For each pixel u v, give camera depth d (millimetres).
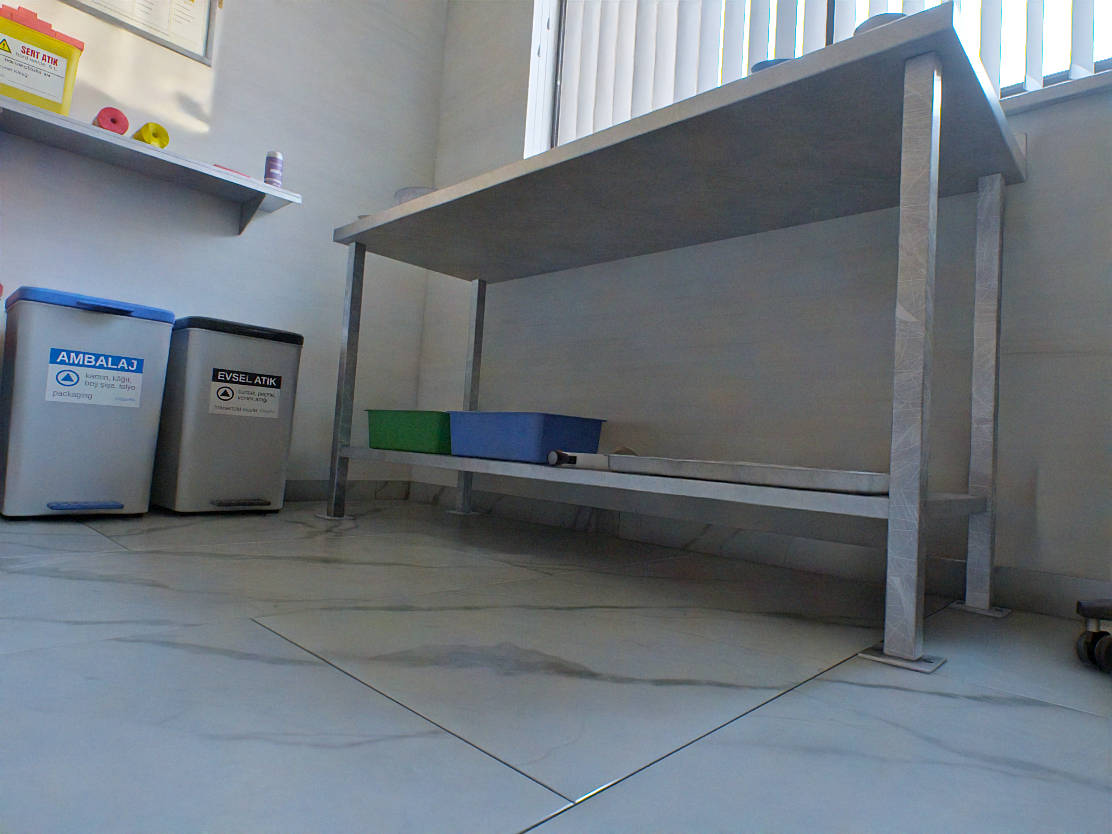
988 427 1263
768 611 1136
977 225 1304
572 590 1202
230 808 447
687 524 1818
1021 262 1340
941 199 1453
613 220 1693
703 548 1778
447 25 2862
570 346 2192
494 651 821
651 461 1217
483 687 698
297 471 2401
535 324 2318
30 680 640
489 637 879
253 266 2279
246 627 853
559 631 929
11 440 1559
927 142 919
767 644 932
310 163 2426
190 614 895
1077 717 724
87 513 1661
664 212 1614
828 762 575
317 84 2443
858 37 959
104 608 897
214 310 2188
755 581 1408
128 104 2003
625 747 578
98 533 1472
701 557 1693
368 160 2601
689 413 1852
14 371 1569
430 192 1858
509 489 2338
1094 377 1245
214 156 2184
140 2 2019
